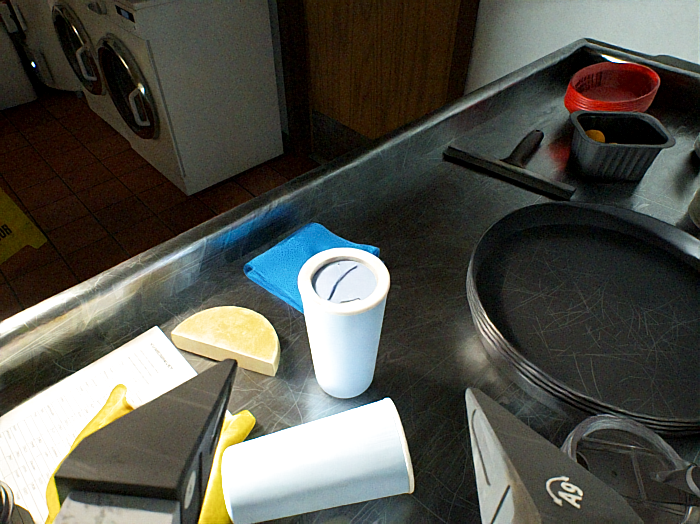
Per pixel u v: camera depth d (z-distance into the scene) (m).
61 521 0.095
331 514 0.472
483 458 0.144
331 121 2.319
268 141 2.442
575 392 0.500
